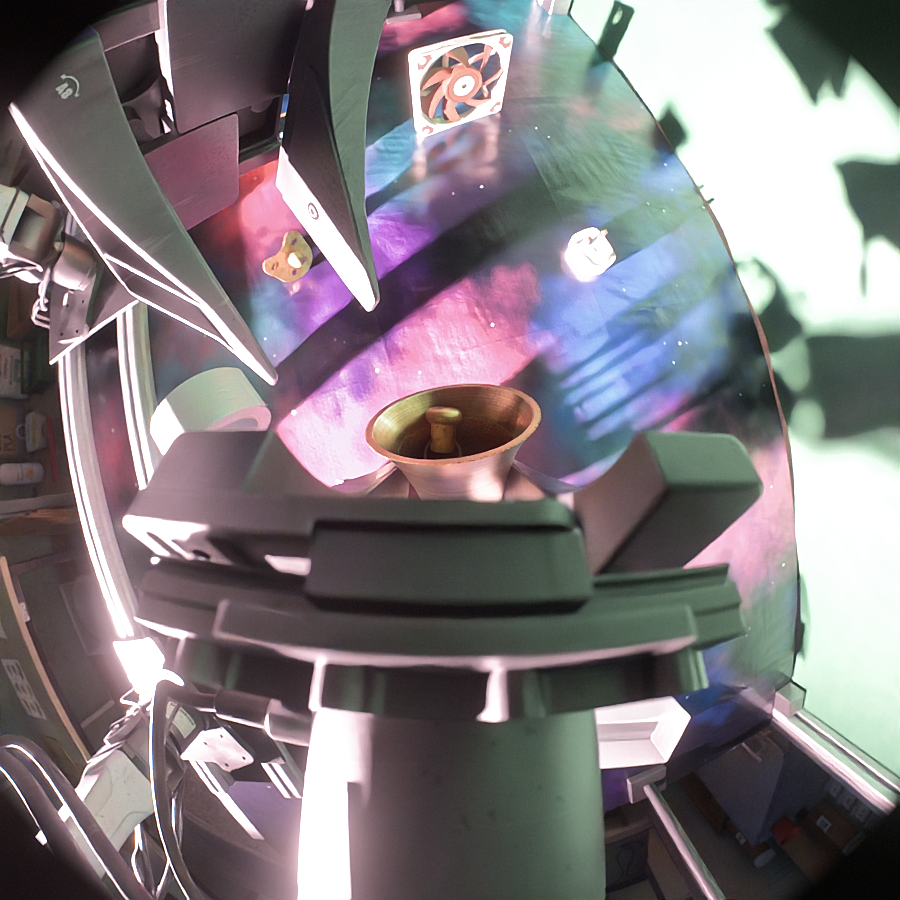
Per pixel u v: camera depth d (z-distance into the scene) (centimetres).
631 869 70.0
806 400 31.4
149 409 33.1
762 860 49.9
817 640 33.0
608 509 5.7
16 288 81.4
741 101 21.4
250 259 34.3
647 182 35.0
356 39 5.9
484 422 15.5
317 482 6.3
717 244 35.3
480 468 11.4
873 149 11.7
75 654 101.0
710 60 21.0
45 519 78.7
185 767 23.7
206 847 50.7
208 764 32.7
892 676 19.3
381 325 34.8
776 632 36.5
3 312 86.5
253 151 10.5
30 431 89.9
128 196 5.2
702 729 36.6
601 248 33.3
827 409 28.6
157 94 5.3
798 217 23.4
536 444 35.3
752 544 36.1
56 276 24.6
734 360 35.6
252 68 6.0
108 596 31.6
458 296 34.9
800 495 35.1
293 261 30.5
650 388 35.4
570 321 35.1
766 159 23.5
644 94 33.9
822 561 31.9
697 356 35.5
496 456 10.9
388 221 34.5
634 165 34.9
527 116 34.5
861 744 20.8
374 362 34.8
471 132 34.5
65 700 53.7
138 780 16.5
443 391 15.8
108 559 32.1
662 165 35.0
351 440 34.9
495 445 15.3
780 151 21.3
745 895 44.8
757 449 35.9
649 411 35.5
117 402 34.2
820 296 25.3
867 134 11.5
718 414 35.7
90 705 96.6
